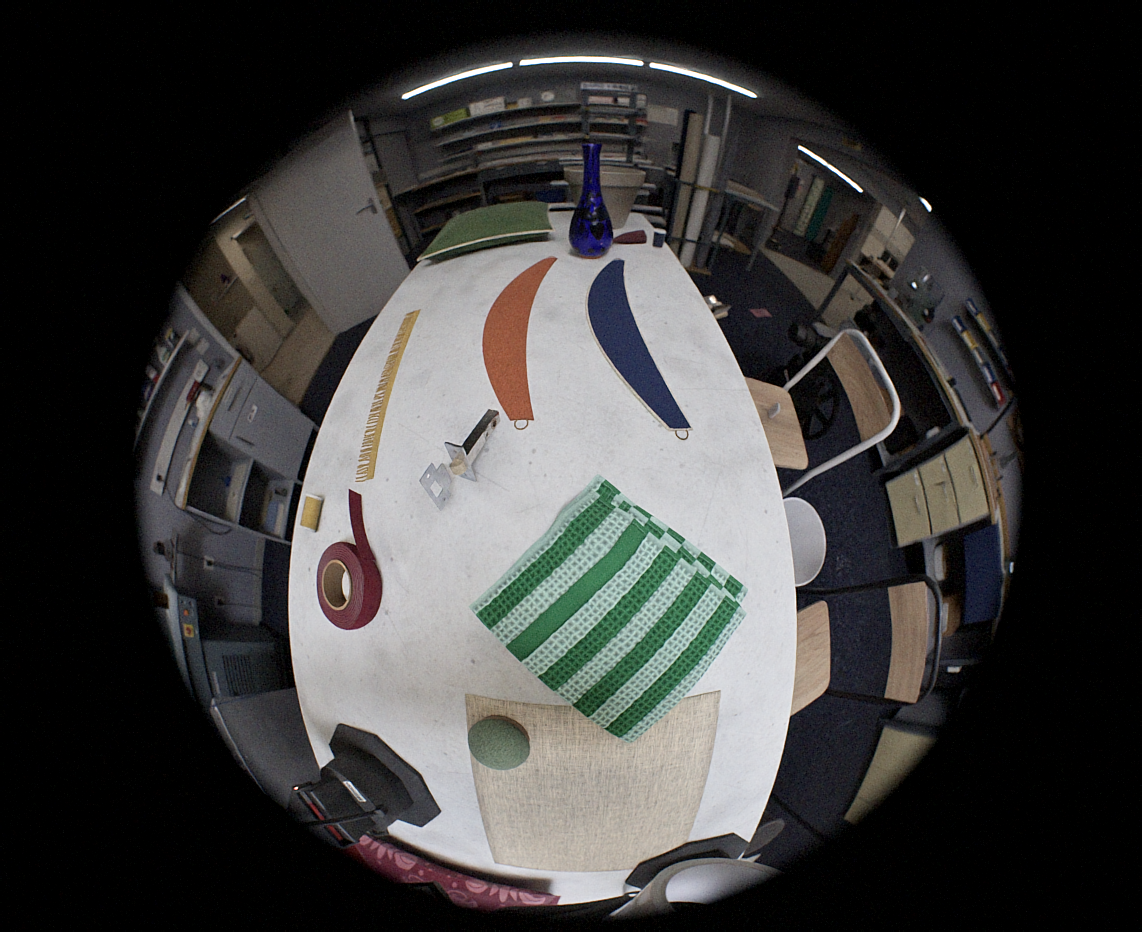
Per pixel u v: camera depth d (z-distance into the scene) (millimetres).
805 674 436
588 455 329
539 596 261
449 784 162
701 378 375
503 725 191
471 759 185
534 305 447
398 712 203
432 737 194
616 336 400
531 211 546
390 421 358
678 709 213
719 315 1555
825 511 1056
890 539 938
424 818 113
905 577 265
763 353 1464
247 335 1275
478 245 541
